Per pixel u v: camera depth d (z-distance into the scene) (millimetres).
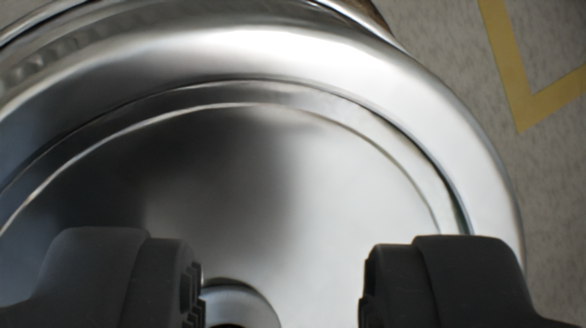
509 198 119
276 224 114
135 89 103
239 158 111
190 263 88
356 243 118
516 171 1541
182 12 105
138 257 80
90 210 108
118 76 102
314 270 117
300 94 110
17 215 106
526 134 1538
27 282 109
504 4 1484
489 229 120
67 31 110
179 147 108
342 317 120
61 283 76
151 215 110
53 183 106
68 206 107
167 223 111
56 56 104
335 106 111
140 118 106
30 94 101
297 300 118
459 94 1476
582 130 1583
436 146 114
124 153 107
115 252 79
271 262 116
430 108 113
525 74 1520
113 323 71
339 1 123
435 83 112
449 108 113
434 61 1449
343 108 112
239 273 115
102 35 104
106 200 108
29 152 102
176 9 106
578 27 1549
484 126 1503
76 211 108
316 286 118
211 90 107
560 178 1579
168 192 110
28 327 71
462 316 71
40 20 114
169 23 103
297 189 114
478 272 76
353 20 125
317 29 107
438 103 113
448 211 119
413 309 73
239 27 104
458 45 1462
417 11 1425
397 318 72
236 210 112
